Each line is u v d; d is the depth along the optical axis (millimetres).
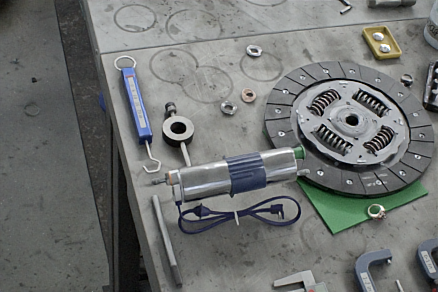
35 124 2410
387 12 1500
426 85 1360
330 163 1229
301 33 1435
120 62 1343
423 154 1256
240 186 1125
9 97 2469
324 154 1236
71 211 2226
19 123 2406
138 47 1370
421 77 1396
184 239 1134
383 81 1351
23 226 2177
